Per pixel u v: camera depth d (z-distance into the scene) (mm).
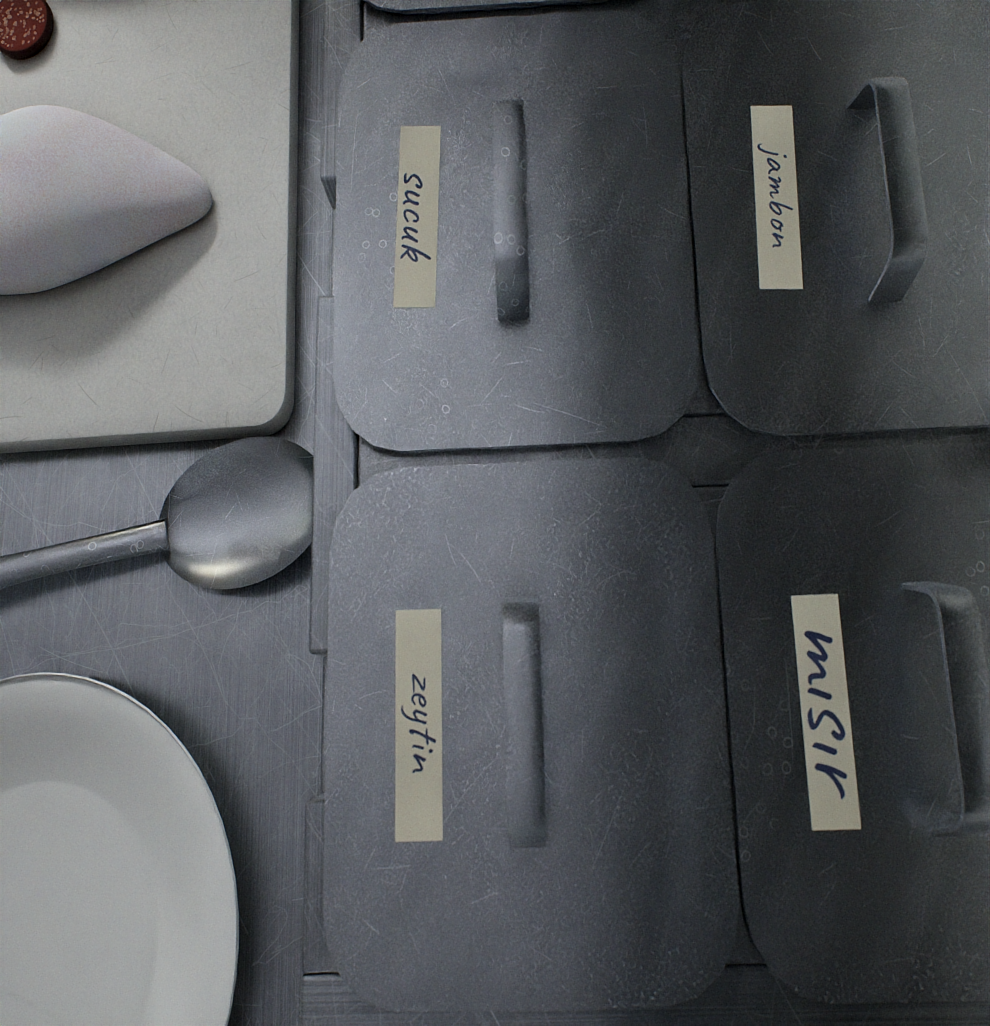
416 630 303
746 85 341
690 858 284
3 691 363
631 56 345
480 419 317
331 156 347
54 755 365
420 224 334
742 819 285
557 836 287
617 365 319
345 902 286
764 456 310
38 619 388
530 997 277
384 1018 282
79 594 389
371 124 344
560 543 307
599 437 314
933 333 317
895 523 303
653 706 294
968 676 267
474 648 301
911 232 297
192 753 373
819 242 326
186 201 397
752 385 315
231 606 385
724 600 300
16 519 398
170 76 423
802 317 320
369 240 334
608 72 344
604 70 345
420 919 284
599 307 324
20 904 356
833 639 296
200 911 346
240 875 362
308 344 409
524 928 282
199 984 340
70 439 389
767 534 304
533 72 346
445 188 337
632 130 339
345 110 346
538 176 337
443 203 336
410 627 303
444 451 320
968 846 281
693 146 336
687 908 281
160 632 384
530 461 318
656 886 283
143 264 403
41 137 384
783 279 323
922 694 291
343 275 331
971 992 272
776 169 332
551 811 289
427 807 291
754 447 315
